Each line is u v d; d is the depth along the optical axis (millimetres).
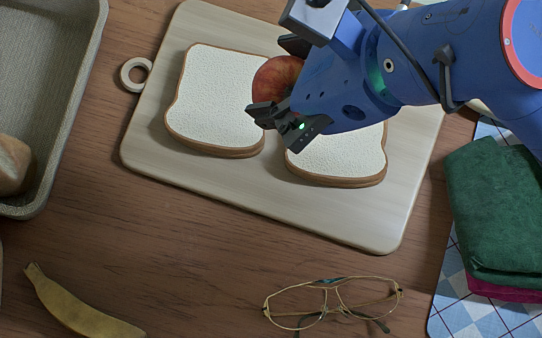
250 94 1613
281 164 1617
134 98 1653
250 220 1612
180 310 1582
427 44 1140
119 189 1622
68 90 1651
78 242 1603
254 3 1688
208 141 1597
